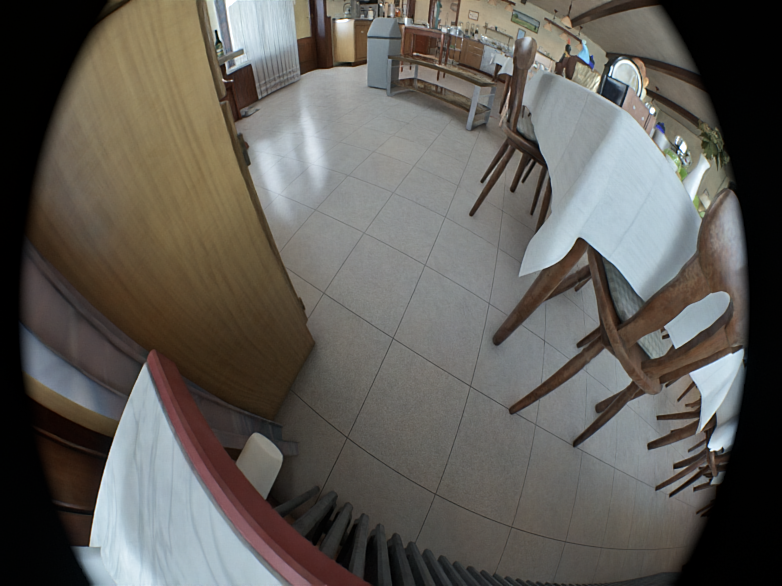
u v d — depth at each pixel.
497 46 4.166
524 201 1.250
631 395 0.333
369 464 0.582
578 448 0.563
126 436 0.066
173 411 0.084
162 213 0.162
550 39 2.980
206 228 0.239
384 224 1.024
